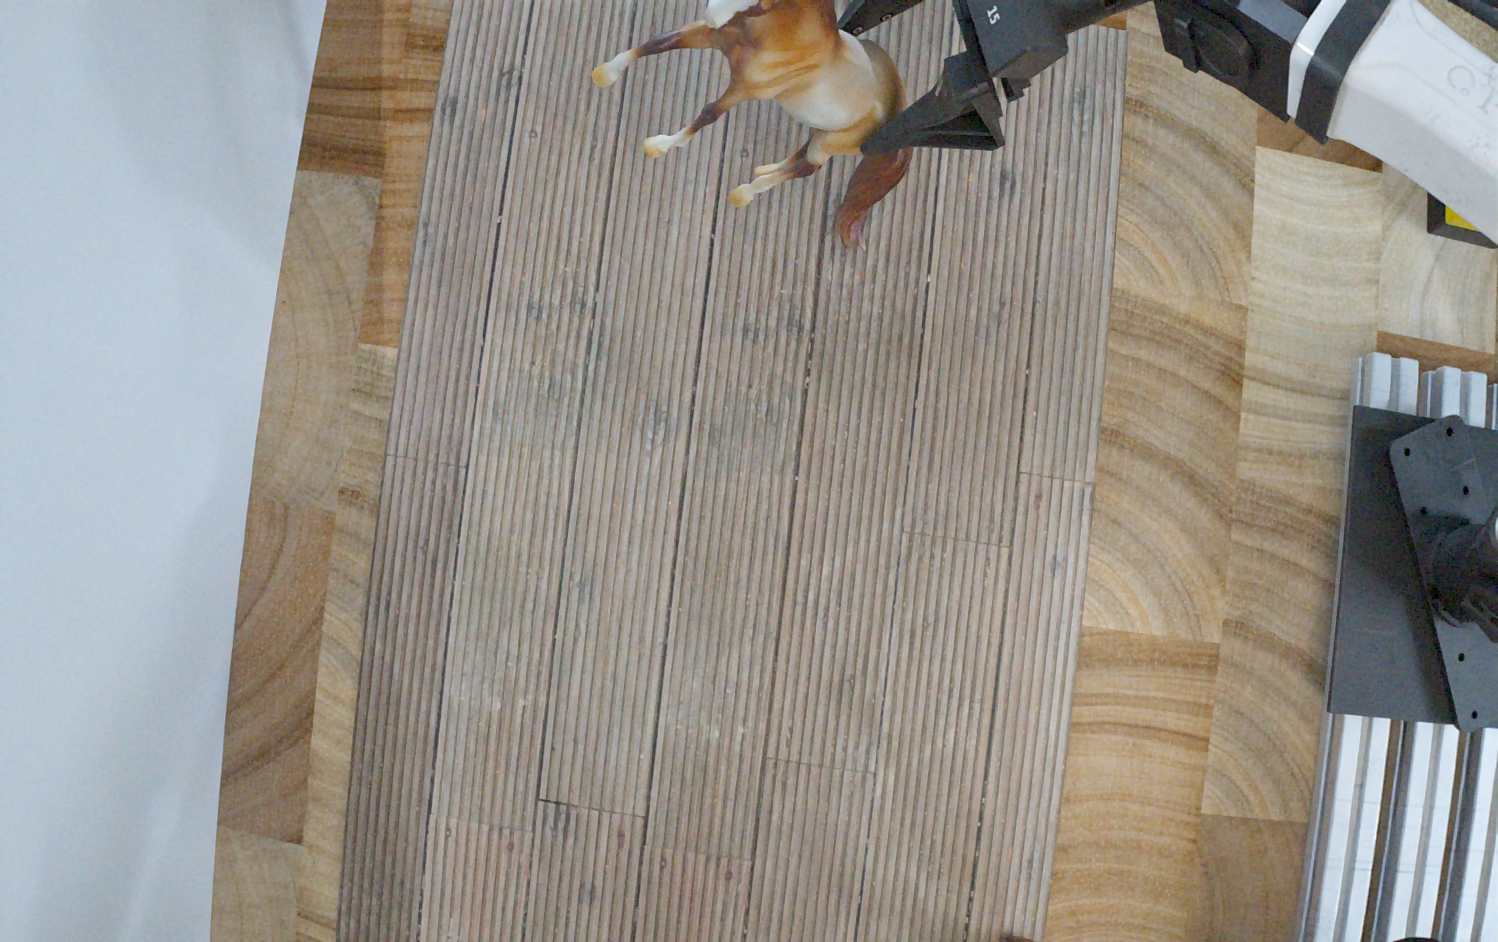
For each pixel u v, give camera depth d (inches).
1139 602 34.85
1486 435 33.25
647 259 35.59
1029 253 35.50
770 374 35.33
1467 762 33.76
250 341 34.25
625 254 35.60
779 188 35.69
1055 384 35.23
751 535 35.02
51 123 22.79
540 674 34.81
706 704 34.71
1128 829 34.41
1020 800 34.44
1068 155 35.69
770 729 34.65
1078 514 34.97
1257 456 35.10
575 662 34.83
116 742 28.23
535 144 35.86
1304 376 35.25
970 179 35.66
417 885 34.42
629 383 35.35
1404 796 33.00
